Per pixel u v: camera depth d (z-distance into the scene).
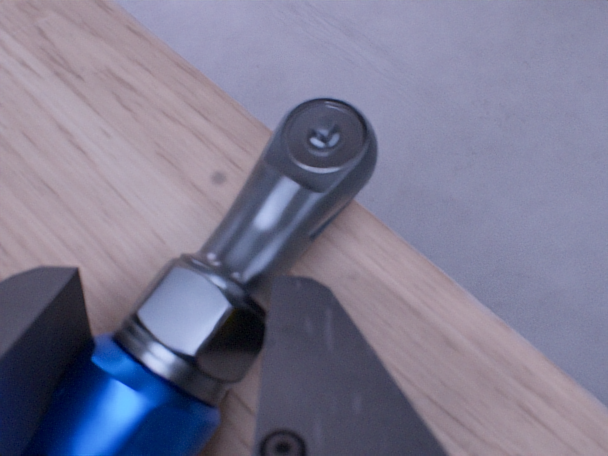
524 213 1.122
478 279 1.074
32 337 0.105
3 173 0.176
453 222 1.117
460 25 1.295
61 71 0.190
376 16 1.308
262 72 1.256
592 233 1.105
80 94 0.187
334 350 0.101
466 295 0.160
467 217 1.121
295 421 0.084
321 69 1.256
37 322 0.107
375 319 0.158
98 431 0.107
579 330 1.036
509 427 0.147
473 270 1.081
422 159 1.170
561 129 1.191
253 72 1.256
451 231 1.111
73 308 0.124
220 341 0.121
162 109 0.184
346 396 0.090
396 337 0.156
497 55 1.263
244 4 1.327
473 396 0.150
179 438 0.115
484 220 1.118
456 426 0.147
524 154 1.170
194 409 0.118
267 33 1.295
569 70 1.245
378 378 0.095
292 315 0.112
